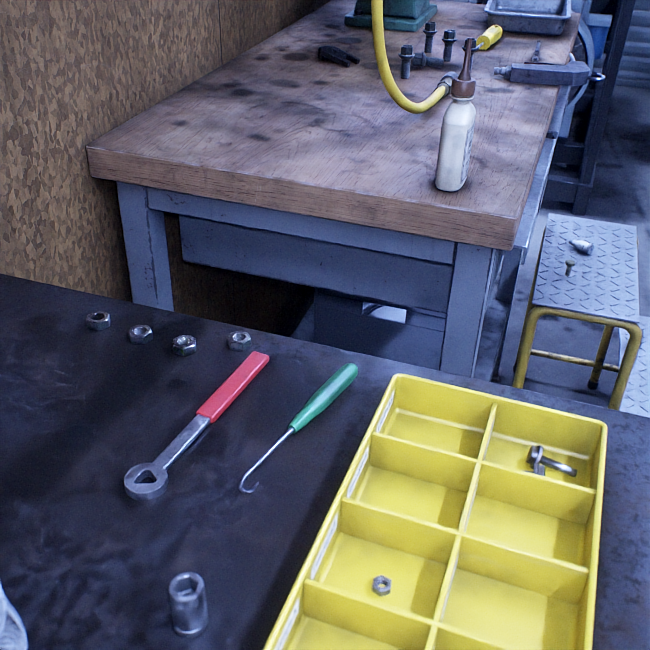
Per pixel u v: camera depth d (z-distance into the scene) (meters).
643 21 4.047
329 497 0.469
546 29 1.376
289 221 0.875
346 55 1.203
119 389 0.550
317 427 0.522
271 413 0.532
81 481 0.474
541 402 0.551
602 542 0.447
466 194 0.802
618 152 3.400
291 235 0.971
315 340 1.626
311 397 0.532
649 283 2.449
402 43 1.314
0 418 0.521
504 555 0.405
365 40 1.324
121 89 0.934
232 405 0.538
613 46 2.790
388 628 0.376
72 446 0.500
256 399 0.545
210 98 1.039
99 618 0.396
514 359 2.086
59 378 0.558
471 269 0.829
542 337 2.178
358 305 1.540
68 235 0.891
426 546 0.422
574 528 0.450
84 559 0.426
